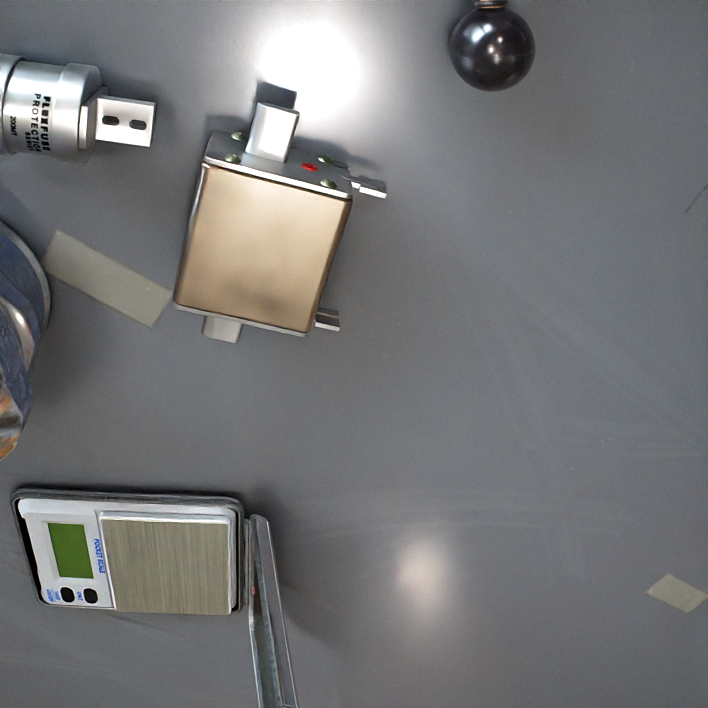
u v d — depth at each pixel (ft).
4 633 1.174
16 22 0.661
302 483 1.024
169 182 0.770
